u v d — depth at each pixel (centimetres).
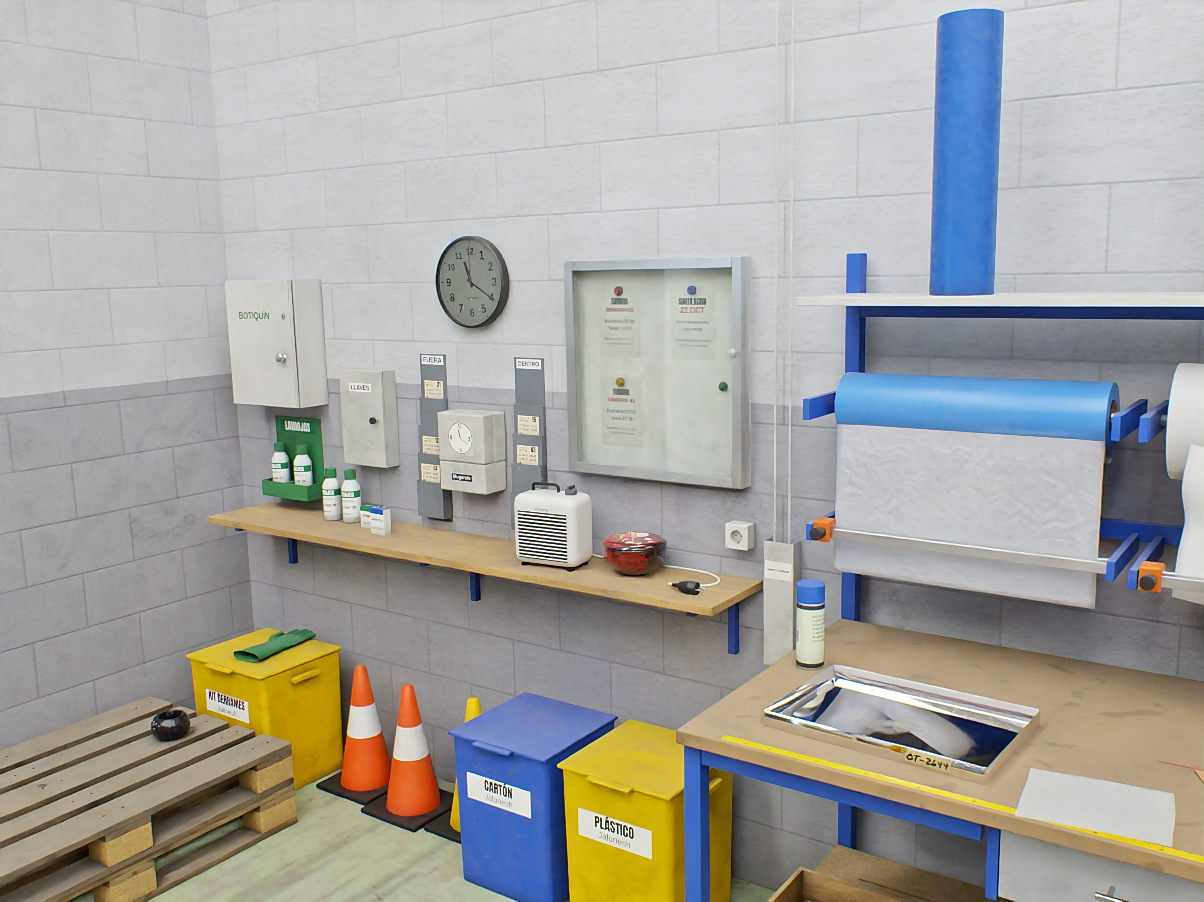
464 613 382.9
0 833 311.6
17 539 371.1
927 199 270.1
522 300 347.5
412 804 372.1
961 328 270.0
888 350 281.4
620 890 299.0
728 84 296.0
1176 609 251.5
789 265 293.6
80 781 342.8
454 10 345.9
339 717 409.2
